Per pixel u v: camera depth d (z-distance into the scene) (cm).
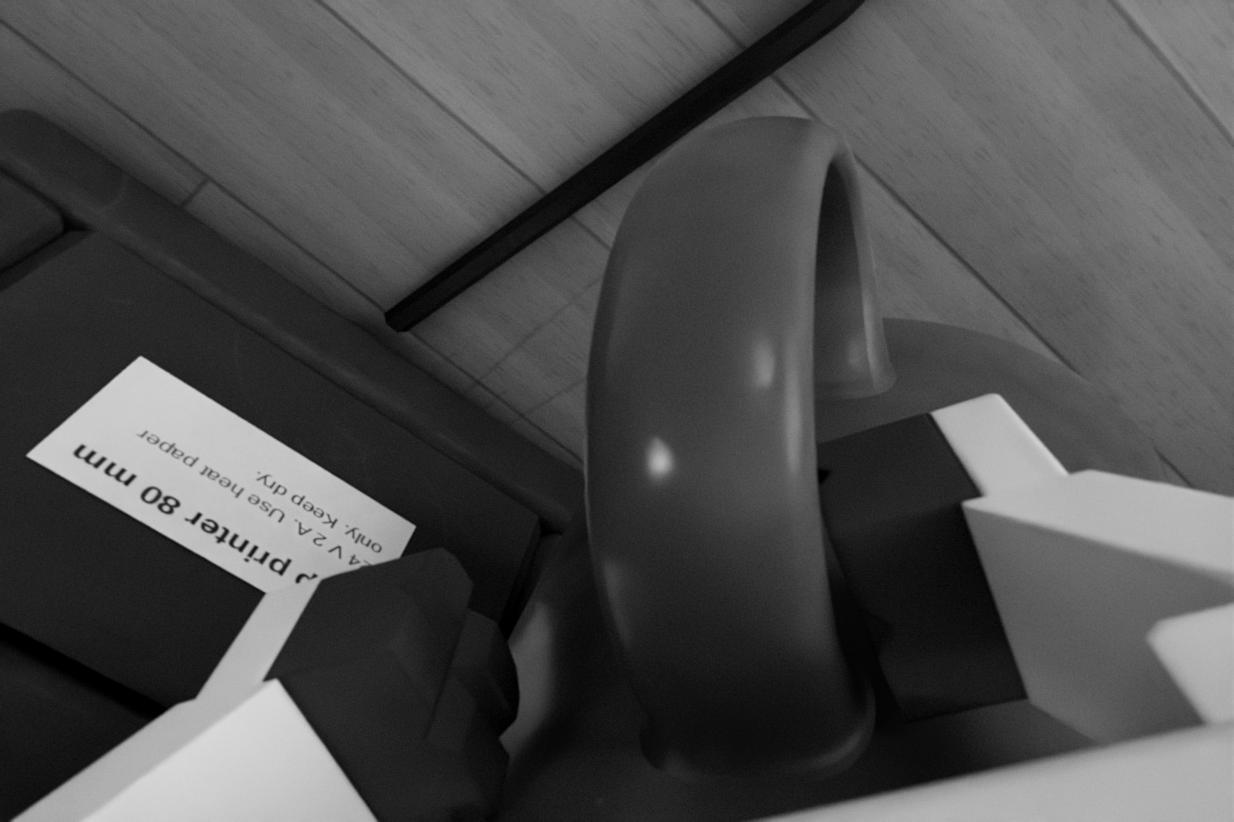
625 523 6.5
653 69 16.8
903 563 6.7
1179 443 19.5
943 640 6.9
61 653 12.6
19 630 12.4
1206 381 18.7
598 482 6.7
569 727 8.4
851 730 7.3
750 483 6.3
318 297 20.3
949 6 15.6
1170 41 15.5
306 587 8.5
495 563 17.9
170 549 14.1
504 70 17.1
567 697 8.8
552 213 17.9
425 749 7.5
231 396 16.6
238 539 14.8
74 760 11.6
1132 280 17.8
